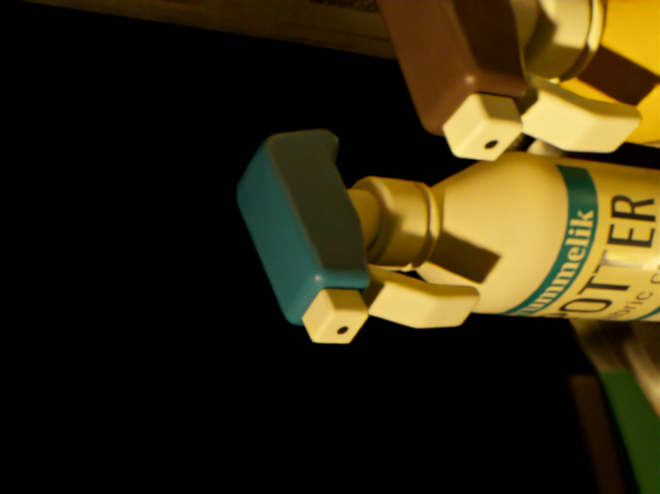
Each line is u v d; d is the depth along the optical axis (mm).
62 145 1937
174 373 1756
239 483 1688
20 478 1553
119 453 1618
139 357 1747
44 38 2049
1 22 1996
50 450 1577
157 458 1657
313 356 1888
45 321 1697
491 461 1890
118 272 1826
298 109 2218
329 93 2241
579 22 375
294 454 1758
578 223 459
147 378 1730
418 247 447
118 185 1935
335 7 689
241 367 1814
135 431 1668
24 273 1732
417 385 1922
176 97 2097
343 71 2204
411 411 1883
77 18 2032
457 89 344
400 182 448
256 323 1880
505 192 452
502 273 463
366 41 713
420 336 1992
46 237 1788
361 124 2165
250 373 1815
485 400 1924
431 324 437
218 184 2032
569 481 73
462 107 345
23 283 1720
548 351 1809
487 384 1919
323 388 1857
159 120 2043
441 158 1992
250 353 1838
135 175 1964
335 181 437
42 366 1650
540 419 1827
